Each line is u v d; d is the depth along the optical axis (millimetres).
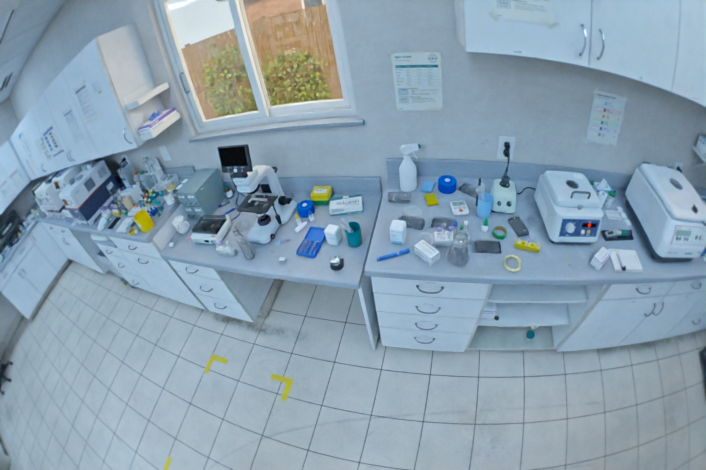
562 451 978
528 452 1055
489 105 1174
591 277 872
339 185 1679
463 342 1444
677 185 830
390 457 1234
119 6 1067
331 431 1396
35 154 1864
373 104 1323
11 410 1110
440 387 1498
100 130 1386
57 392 1480
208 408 1538
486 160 1367
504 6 641
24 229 2216
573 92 986
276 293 2193
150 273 1908
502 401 1336
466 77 1119
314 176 1704
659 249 758
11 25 589
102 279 2622
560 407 1185
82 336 2012
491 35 721
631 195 1000
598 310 1034
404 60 1139
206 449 1313
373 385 1584
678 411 713
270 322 2023
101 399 1516
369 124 1401
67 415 1324
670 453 536
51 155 1764
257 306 1949
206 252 1512
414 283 1171
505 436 1173
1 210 1860
